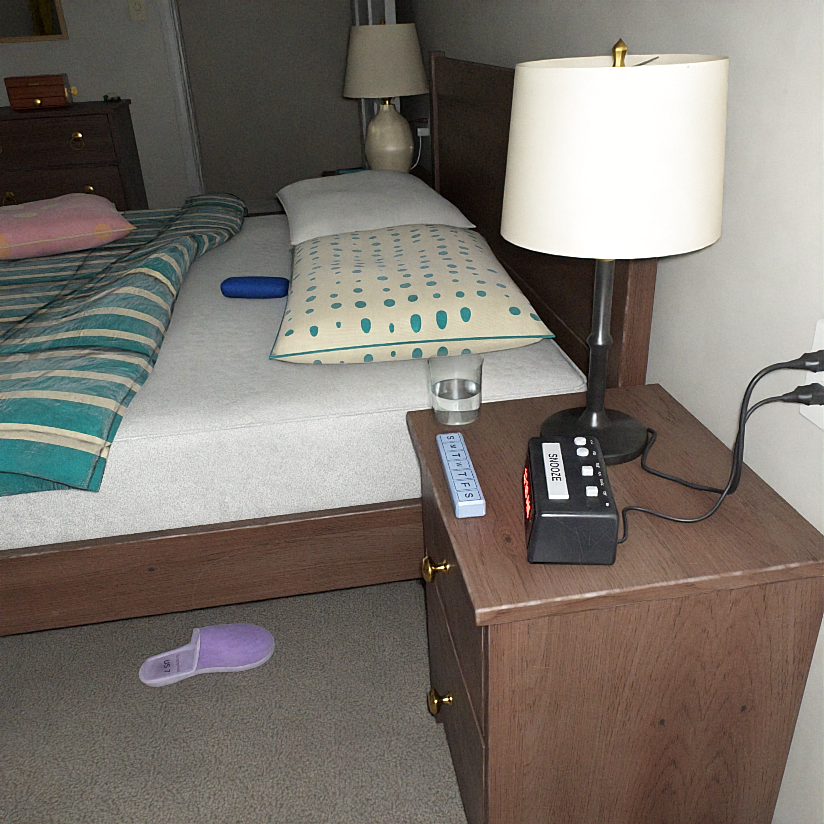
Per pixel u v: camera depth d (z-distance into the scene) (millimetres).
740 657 852
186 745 1326
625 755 893
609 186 773
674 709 872
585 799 917
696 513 871
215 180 5008
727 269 994
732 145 952
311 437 1221
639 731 879
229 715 1379
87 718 1388
